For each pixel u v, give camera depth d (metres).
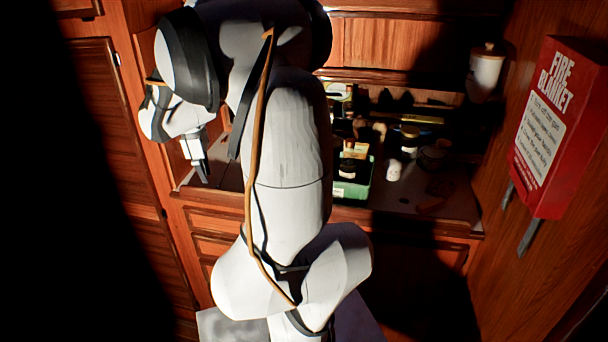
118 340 1.572
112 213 1.311
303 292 0.459
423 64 1.136
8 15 0.891
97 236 1.446
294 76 0.333
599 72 0.400
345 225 0.516
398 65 1.160
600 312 0.411
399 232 0.990
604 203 0.428
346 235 0.495
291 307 0.471
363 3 0.965
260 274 0.425
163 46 0.327
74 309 1.714
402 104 1.506
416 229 0.943
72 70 0.959
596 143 0.450
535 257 0.604
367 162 1.123
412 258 1.020
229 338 0.753
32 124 1.132
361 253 0.487
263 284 0.429
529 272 0.619
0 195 1.657
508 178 0.784
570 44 0.488
